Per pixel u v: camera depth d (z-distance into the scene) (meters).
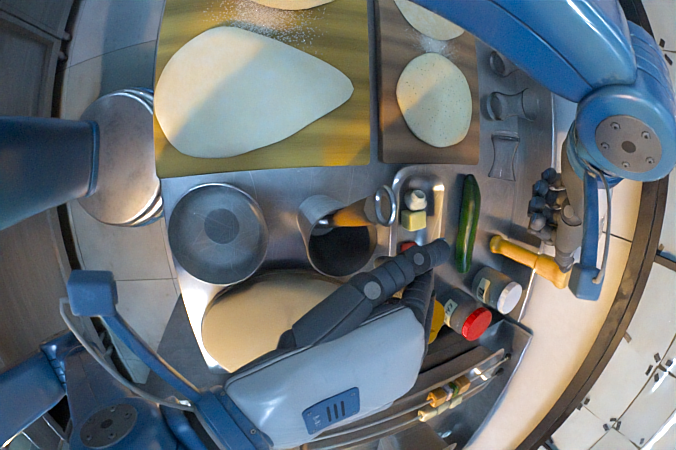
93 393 0.096
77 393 0.089
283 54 0.283
